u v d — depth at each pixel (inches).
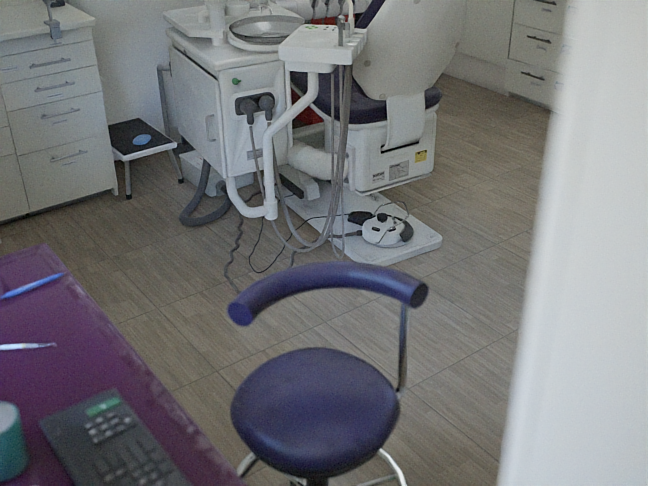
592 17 15.14
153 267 121.93
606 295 16.99
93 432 48.70
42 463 47.45
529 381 20.07
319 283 63.92
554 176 17.20
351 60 94.16
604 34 14.98
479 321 108.23
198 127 120.48
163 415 50.94
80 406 51.02
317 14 132.86
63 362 55.86
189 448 48.34
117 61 149.81
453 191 143.20
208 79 110.17
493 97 186.21
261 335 106.25
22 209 133.37
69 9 129.83
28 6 132.14
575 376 18.56
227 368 100.28
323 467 58.14
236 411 62.48
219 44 113.25
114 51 148.61
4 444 44.95
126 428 49.18
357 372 65.84
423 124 118.65
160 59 155.06
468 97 186.48
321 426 60.25
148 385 53.54
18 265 67.50
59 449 47.70
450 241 127.44
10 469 45.97
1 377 54.53
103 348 57.20
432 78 115.71
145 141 142.81
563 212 17.32
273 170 113.21
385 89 111.95
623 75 14.92
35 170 131.89
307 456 58.09
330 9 133.37
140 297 114.73
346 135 107.65
